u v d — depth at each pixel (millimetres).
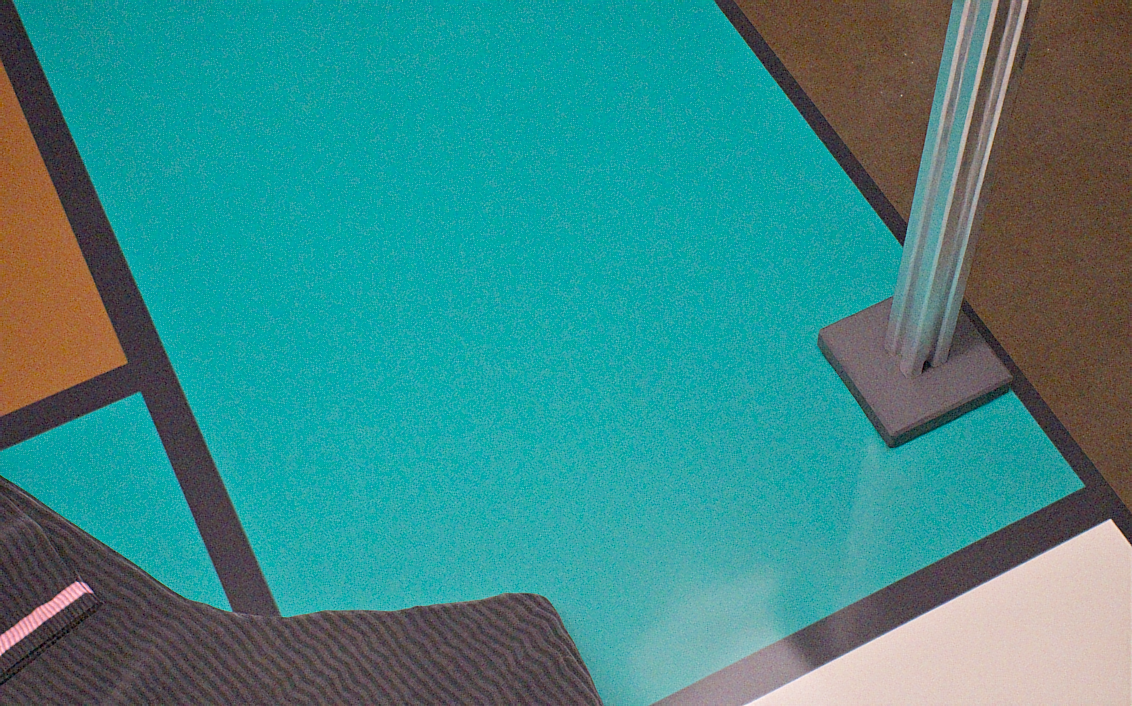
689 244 748
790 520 672
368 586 664
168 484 693
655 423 699
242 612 660
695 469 686
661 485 683
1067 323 1775
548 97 798
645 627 649
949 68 551
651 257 745
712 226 753
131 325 737
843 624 647
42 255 760
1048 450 684
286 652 644
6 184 784
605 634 649
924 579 655
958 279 641
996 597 650
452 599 659
